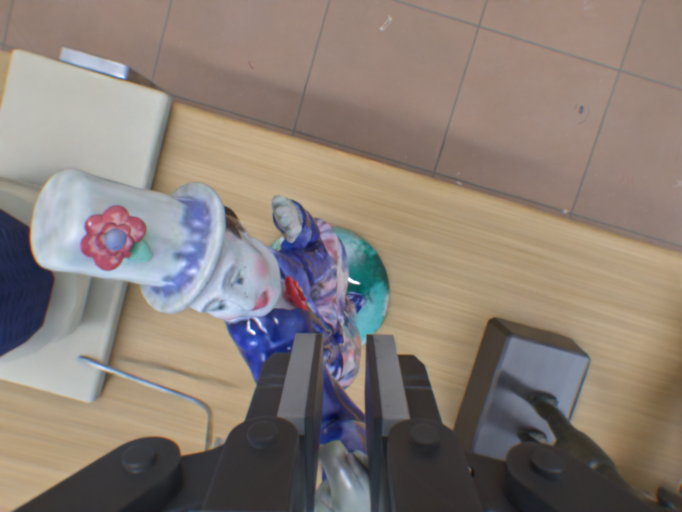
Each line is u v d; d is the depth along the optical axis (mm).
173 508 72
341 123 1077
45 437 339
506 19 1055
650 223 1107
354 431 133
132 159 304
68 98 300
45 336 247
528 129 1081
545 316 332
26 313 214
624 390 338
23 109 300
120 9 1047
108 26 1051
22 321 212
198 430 339
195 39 1055
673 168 1093
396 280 328
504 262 327
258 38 1056
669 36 1061
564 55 1064
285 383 98
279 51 1059
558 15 1055
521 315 332
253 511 66
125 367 334
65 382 320
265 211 322
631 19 1057
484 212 324
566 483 71
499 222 324
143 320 330
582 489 70
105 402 336
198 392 336
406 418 88
